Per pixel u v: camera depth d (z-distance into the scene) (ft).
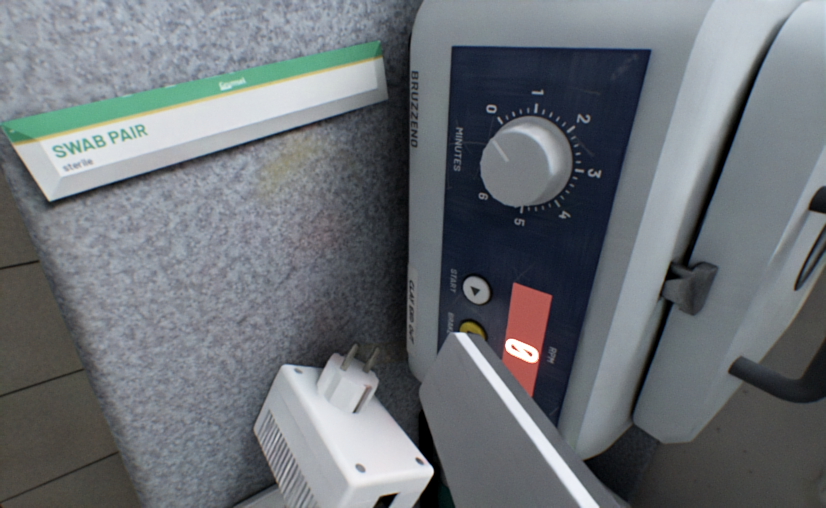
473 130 0.631
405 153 0.861
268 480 0.979
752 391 1.784
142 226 0.616
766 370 0.666
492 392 0.247
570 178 0.569
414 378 1.182
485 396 0.252
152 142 0.567
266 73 0.627
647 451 2.182
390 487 0.713
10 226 2.764
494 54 0.569
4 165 0.511
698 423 0.751
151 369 0.706
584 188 0.563
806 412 1.650
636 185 0.536
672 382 0.726
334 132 0.746
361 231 0.868
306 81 0.662
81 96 0.520
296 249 0.790
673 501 2.211
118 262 0.615
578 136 0.543
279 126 0.669
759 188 0.553
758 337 0.757
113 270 0.615
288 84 0.647
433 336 0.870
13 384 3.115
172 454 0.794
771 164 0.537
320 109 0.697
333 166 0.771
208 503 0.894
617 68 0.489
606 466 2.420
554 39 0.530
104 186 0.569
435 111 0.666
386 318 1.016
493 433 0.242
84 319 0.617
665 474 2.209
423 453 1.317
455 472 0.269
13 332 2.994
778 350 1.674
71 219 0.561
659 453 2.207
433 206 0.740
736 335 0.646
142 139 0.558
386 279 0.965
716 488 2.011
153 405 0.733
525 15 0.547
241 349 0.799
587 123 0.531
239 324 0.776
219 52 0.592
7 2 0.453
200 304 0.715
